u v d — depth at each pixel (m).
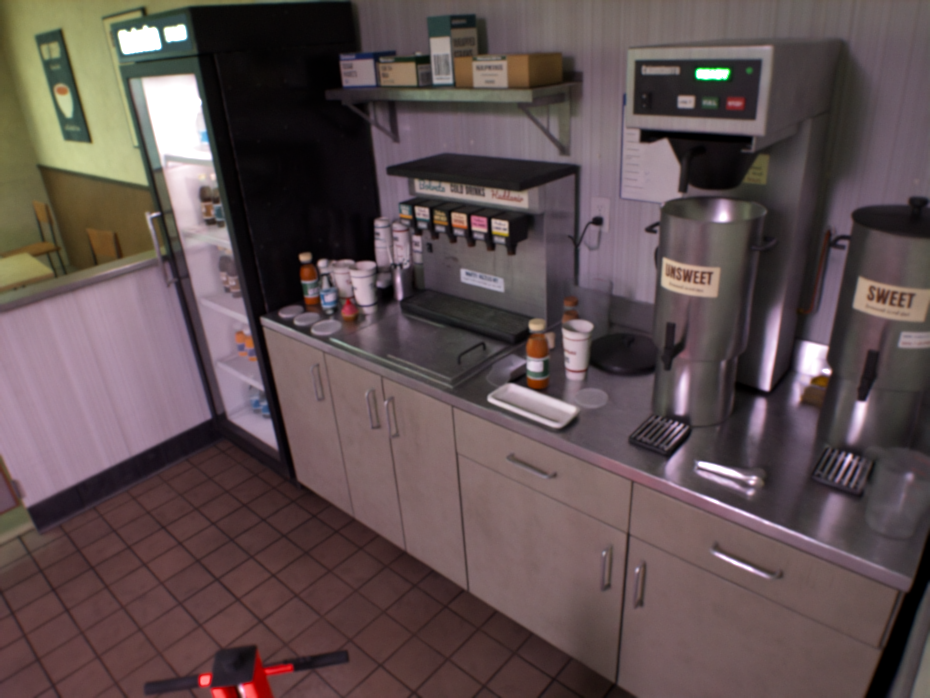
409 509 2.234
